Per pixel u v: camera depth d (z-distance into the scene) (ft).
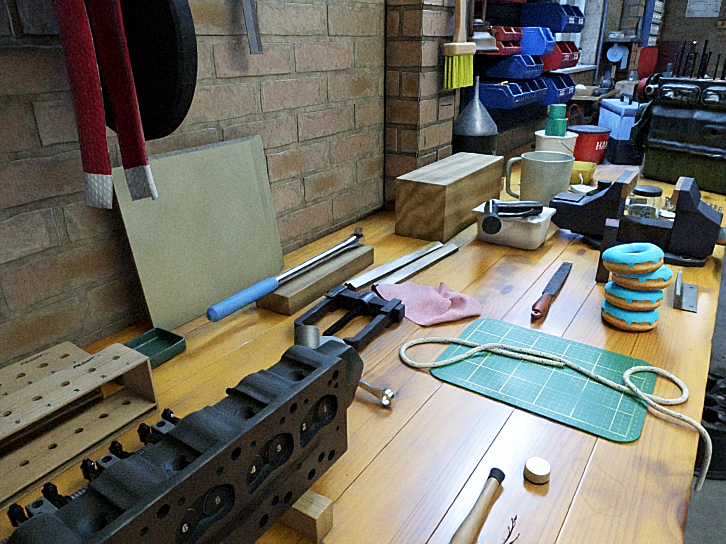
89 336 2.933
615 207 4.090
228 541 1.512
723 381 6.276
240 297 2.980
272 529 1.809
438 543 1.755
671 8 17.739
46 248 2.631
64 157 2.605
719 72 17.603
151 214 2.889
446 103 5.109
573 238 4.447
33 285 2.621
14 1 2.283
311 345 2.128
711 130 5.564
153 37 2.098
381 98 4.814
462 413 2.369
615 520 1.832
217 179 3.234
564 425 2.291
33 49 2.385
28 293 2.609
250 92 3.511
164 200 2.947
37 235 2.581
